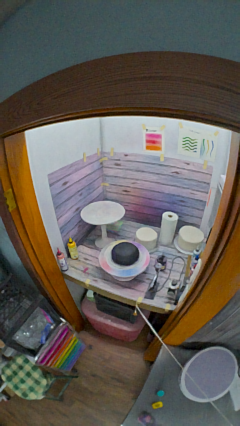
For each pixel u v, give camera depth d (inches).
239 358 18.16
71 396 30.58
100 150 49.28
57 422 18.03
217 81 5.46
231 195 11.07
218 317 16.69
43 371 25.96
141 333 58.25
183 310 20.07
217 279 13.04
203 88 6.21
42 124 14.83
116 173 52.43
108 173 53.55
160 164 44.92
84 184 45.91
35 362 20.81
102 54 7.40
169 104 7.82
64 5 3.86
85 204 48.68
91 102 9.58
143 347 52.10
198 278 17.02
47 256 35.51
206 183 41.55
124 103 8.87
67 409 24.61
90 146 43.83
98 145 47.47
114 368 43.94
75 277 39.92
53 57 8.31
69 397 30.00
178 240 47.53
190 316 17.93
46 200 33.71
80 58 8.01
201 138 35.61
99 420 21.47
